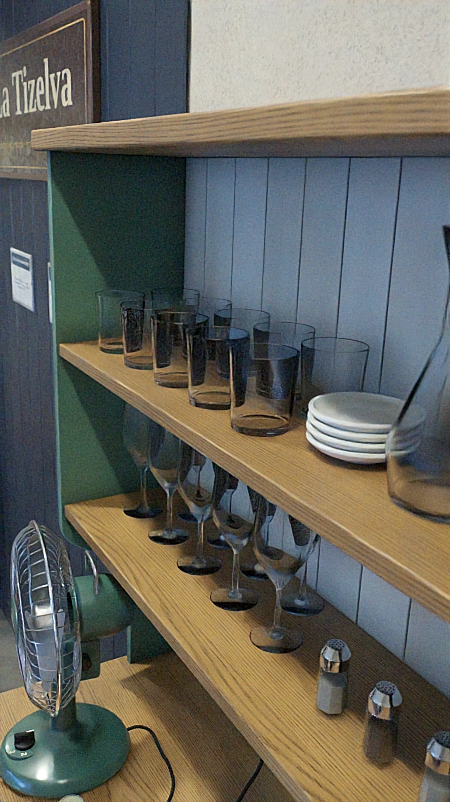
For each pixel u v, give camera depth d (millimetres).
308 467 743
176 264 1302
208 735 1305
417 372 843
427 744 682
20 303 2391
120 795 1174
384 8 883
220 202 1178
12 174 2239
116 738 1245
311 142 568
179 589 1063
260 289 1106
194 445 839
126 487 1373
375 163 863
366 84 924
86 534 1225
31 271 2244
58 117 1822
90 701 1379
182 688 1422
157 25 1363
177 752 1265
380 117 488
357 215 901
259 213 1085
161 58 1365
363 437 721
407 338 851
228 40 1185
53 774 1166
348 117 515
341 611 1023
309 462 756
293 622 994
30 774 1167
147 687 1421
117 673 1458
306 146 646
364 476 725
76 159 1169
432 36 825
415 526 624
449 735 682
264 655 923
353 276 920
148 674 1458
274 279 1071
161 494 1374
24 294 2336
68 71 1726
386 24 883
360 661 918
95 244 1221
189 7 1279
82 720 1257
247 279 1135
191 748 1274
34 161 2032
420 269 821
